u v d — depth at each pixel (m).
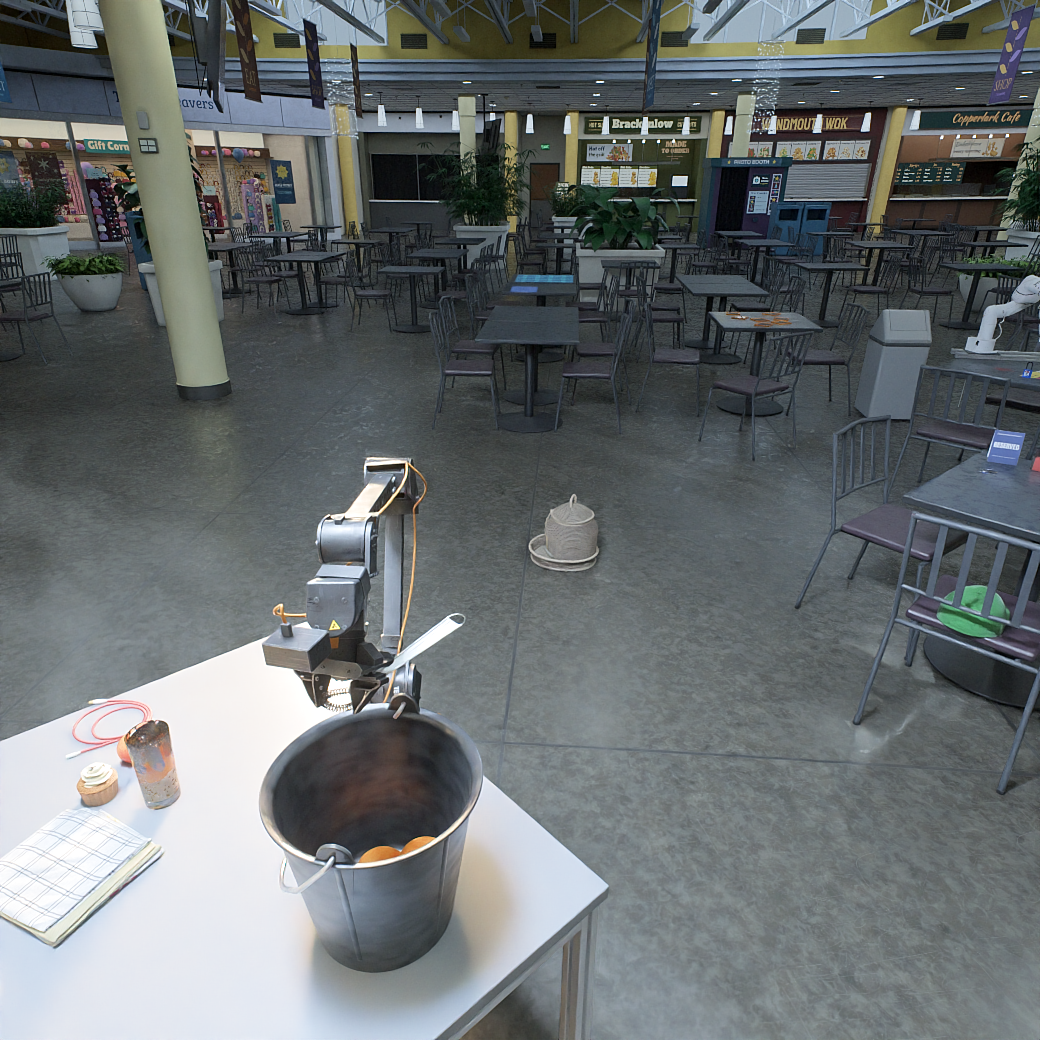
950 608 2.475
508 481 4.857
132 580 3.651
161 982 1.062
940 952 1.938
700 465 5.141
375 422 6.006
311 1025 1.008
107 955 1.099
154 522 4.257
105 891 1.171
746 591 3.578
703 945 1.941
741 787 2.433
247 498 4.578
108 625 3.289
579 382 7.210
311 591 0.910
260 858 1.246
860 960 1.913
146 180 5.841
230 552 3.923
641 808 2.349
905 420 6.097
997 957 1.931
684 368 7.747
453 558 3.871
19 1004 1.039
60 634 3.226
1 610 3.403
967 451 5.413
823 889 2.095
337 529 0.973
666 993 1.829
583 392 6.876
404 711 1.183
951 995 1.841
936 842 2.249
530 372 5.813
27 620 3.327
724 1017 1.781
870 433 5.790
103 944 1.114
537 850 1.260
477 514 4.378
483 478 4.903
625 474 4.980
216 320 6.487
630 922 1.996
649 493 4.682
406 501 1.433
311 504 4.500
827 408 6.412
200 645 3.150
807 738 2.648
